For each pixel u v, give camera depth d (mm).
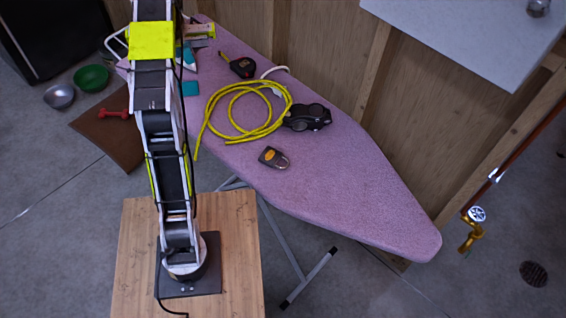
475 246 1970
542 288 1875
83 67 2398
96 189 2062
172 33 707
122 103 2222
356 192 1102
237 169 1129
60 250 1894
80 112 2310
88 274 1840
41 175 2094
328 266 1894
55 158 2149
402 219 1065
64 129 2246
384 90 1386
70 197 2035
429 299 1832
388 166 1149
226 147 1164
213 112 1228
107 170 2121
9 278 1821
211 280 934
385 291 1843
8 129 2234
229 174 2132
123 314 905
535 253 1962
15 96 2354
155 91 665
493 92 1110
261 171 1127
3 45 2093
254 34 1707
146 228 1011
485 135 1214
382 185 1116
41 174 2097
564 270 1923
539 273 1961
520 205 2094
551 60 871
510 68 774
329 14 1348
